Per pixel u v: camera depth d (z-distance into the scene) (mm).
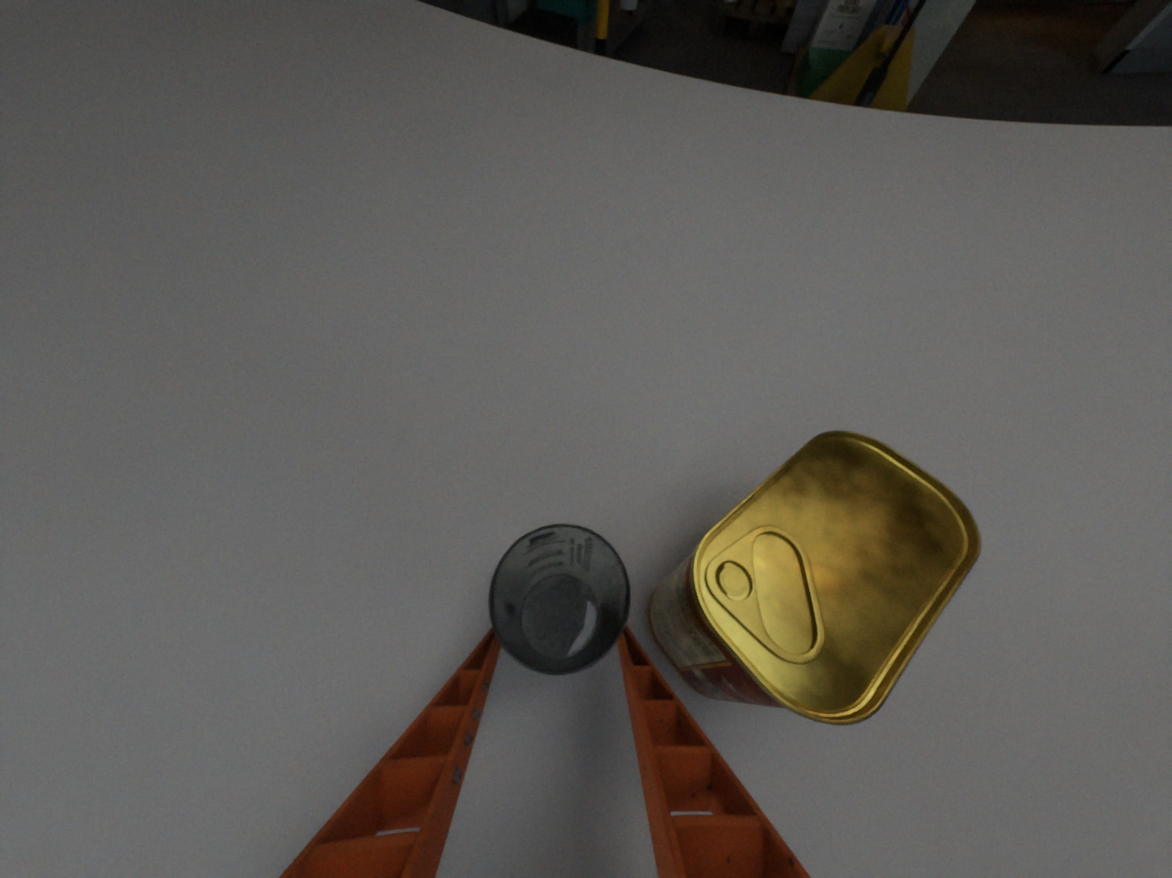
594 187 408
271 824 141
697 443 241
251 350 252
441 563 189
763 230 388
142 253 289
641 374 270
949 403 276
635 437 240
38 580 177
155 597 175
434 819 80
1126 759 174
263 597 176
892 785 160
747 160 469
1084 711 181
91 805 144
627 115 513
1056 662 191
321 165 378
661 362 278
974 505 232
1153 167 480
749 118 535
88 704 156
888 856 150
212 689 159
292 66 478
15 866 138
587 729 159
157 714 155
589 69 585
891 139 519
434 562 189
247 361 247
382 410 235
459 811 144
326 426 226
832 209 418
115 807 143
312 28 541
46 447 208
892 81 2324
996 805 161
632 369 271
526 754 153
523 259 331
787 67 3383
